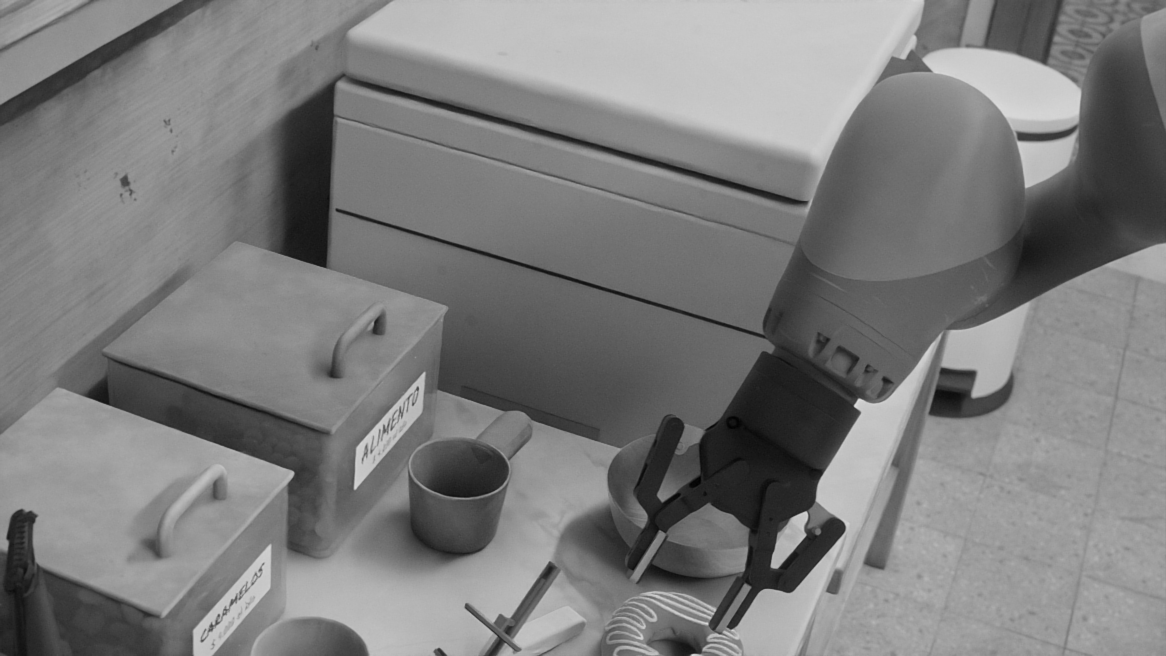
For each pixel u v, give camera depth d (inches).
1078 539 112.92
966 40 142.75
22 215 48.14
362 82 59.28
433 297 61.75
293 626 45.15
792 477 42.74
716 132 54.81
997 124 40.94
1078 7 205.59
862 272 41.04
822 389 41.66
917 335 41.63
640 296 58.55
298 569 50.33
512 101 56.84
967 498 115.53
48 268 50.24
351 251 62.13
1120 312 140.57
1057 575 109.33
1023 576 108.87
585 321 59.84
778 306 42.38
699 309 57.94
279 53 60.56
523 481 55.34
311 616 45.19
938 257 40.87
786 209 55.07
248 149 60.45
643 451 54.20
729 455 42.61
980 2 140.78
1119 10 206.86
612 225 57.66
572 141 57.18
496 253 59.88
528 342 61.14
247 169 60.83
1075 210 42.38
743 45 61.07
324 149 66.55
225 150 58.83
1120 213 39.46
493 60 57.26
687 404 59.90
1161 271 147.90
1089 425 125.14
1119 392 129.65
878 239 40.89
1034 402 126.98
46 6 33.28
